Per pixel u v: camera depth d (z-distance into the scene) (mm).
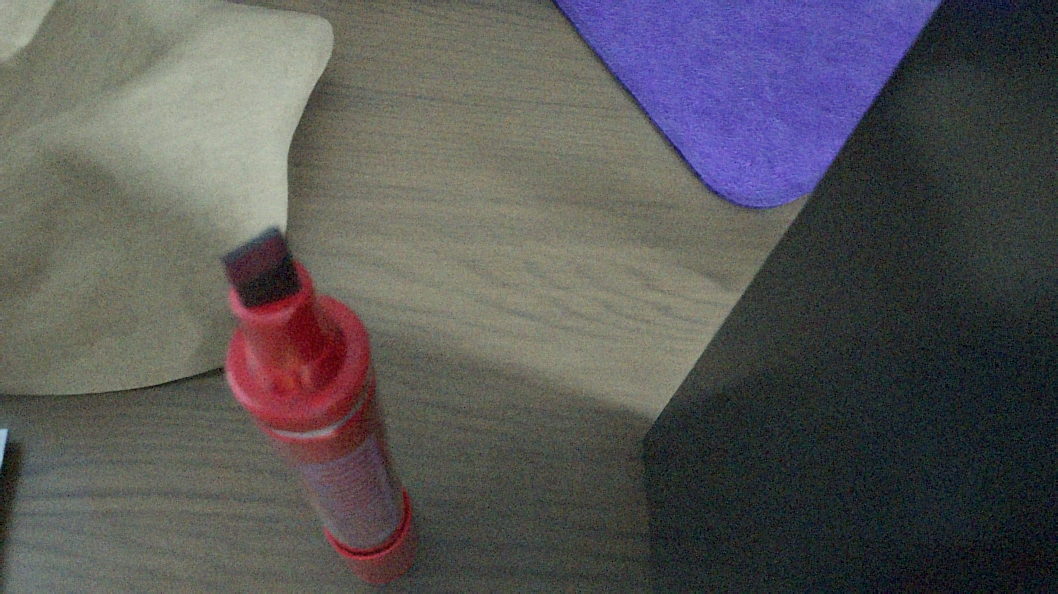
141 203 188
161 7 220
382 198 246
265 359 79
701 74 286
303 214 240
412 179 251
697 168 261
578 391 217
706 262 244
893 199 89
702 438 157
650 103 275
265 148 216
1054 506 60
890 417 86
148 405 204
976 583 68
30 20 243
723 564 139
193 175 197
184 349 203
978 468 70
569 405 215
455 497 199
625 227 248
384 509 131
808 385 109
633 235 247
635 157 264
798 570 107
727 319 145
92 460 195
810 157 269
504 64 282
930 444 78
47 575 180
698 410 160
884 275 90
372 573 169
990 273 71
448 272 234
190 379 209
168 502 192
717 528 144
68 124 184
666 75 284
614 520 199
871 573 87
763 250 248
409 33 286
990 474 68
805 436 109
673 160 265
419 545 192
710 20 302
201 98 201
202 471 196
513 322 227
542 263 238
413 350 219
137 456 197
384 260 234
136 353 199
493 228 244
